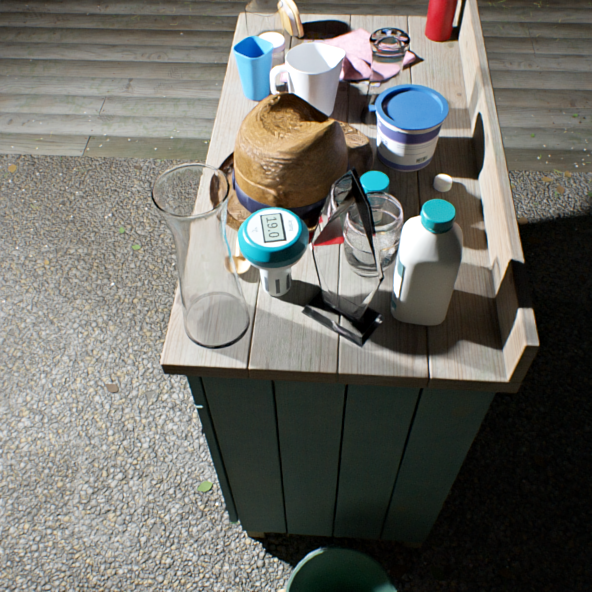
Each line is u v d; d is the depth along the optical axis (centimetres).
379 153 112.4
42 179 239.0
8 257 216.4
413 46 134.2
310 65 119.9
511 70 273.5
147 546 159.0
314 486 128.5
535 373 185.8
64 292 207.0
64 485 168.7
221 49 287.2
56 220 226.3
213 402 102.8
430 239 80.4
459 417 100.9
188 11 306.8
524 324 81.2
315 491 130.6
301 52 117.5
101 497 166.6
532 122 252.7
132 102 265.5
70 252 217.2
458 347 90.0
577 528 159.5
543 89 265.2
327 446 113.0
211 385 98.4
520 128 250.7
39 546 159.5
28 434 177.6
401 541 158.5
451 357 89.1
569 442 173.0
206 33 295.2
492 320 92.6
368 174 98.2
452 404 97.7
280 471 124.7
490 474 168.1
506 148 243.9
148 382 186.7
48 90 271.7
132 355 192.3
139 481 169.0
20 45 292.4
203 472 170.1
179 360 89.7
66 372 189.2
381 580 133.0
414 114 105.9
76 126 257.0
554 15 298.2
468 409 98.6
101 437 176.7
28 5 313.1
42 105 265.7
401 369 88.1
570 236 216.9
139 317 200.5
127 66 281.0
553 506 162.8
